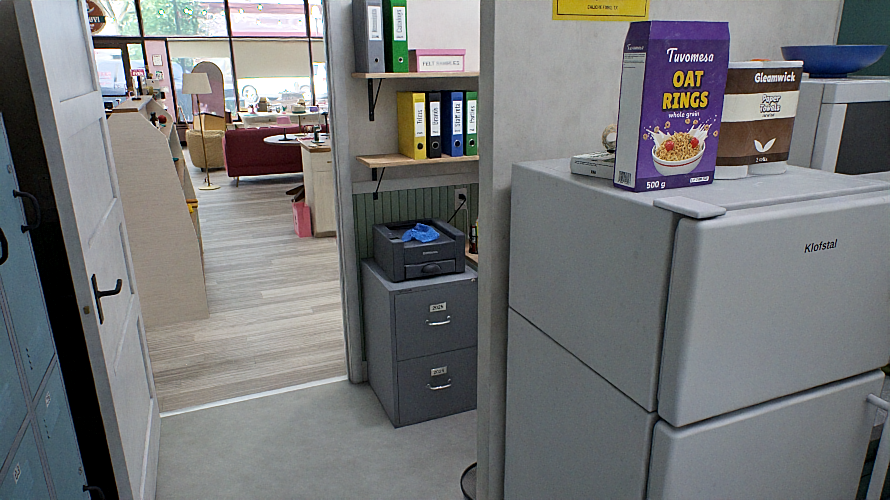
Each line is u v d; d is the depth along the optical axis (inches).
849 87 50.54
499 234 59.50
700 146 43.86
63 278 102.08
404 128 112.99
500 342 63.27
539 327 54.94
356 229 119.66
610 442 46.71
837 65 56.38
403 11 101.57
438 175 122.99
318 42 516.09
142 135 144.23
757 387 41.69
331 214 232.63
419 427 113.33
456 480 98.95
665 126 42.01
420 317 108.29
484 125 57.59
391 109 115.66
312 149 222.40
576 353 49.66
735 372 40.33
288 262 207.12
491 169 57.38
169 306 157.77
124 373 82.89
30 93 93.18
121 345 84.37
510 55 54.62
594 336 46.93
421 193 122.86
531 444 59.43
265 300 174.35
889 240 42.76
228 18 485.26
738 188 43.85
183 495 96.14
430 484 98.08
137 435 90.11
